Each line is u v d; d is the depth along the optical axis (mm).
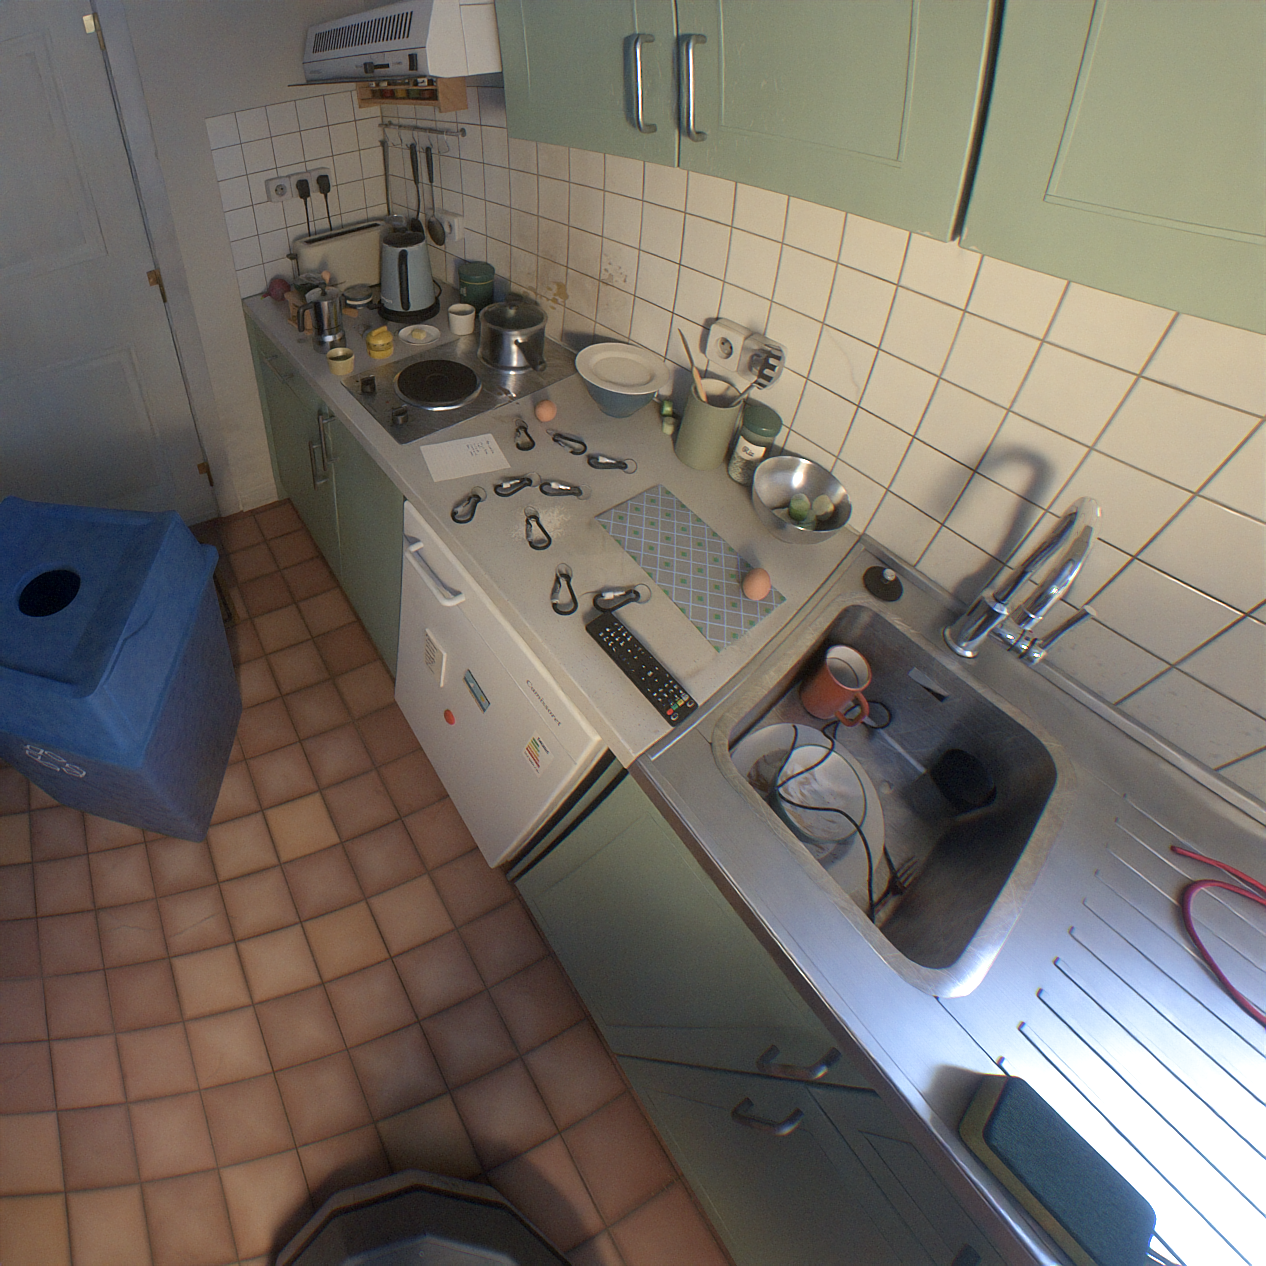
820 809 313
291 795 1178
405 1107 449
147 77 1541
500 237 1334
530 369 1136
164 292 1793
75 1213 331
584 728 521
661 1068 286
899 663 347
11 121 1502
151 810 977
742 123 404
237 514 2222
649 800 411
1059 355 213
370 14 869
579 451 889
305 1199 335
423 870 911
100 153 1600
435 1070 499
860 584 438
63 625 913
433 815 1030
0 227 1612
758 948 218
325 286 1371
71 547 1094
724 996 236
